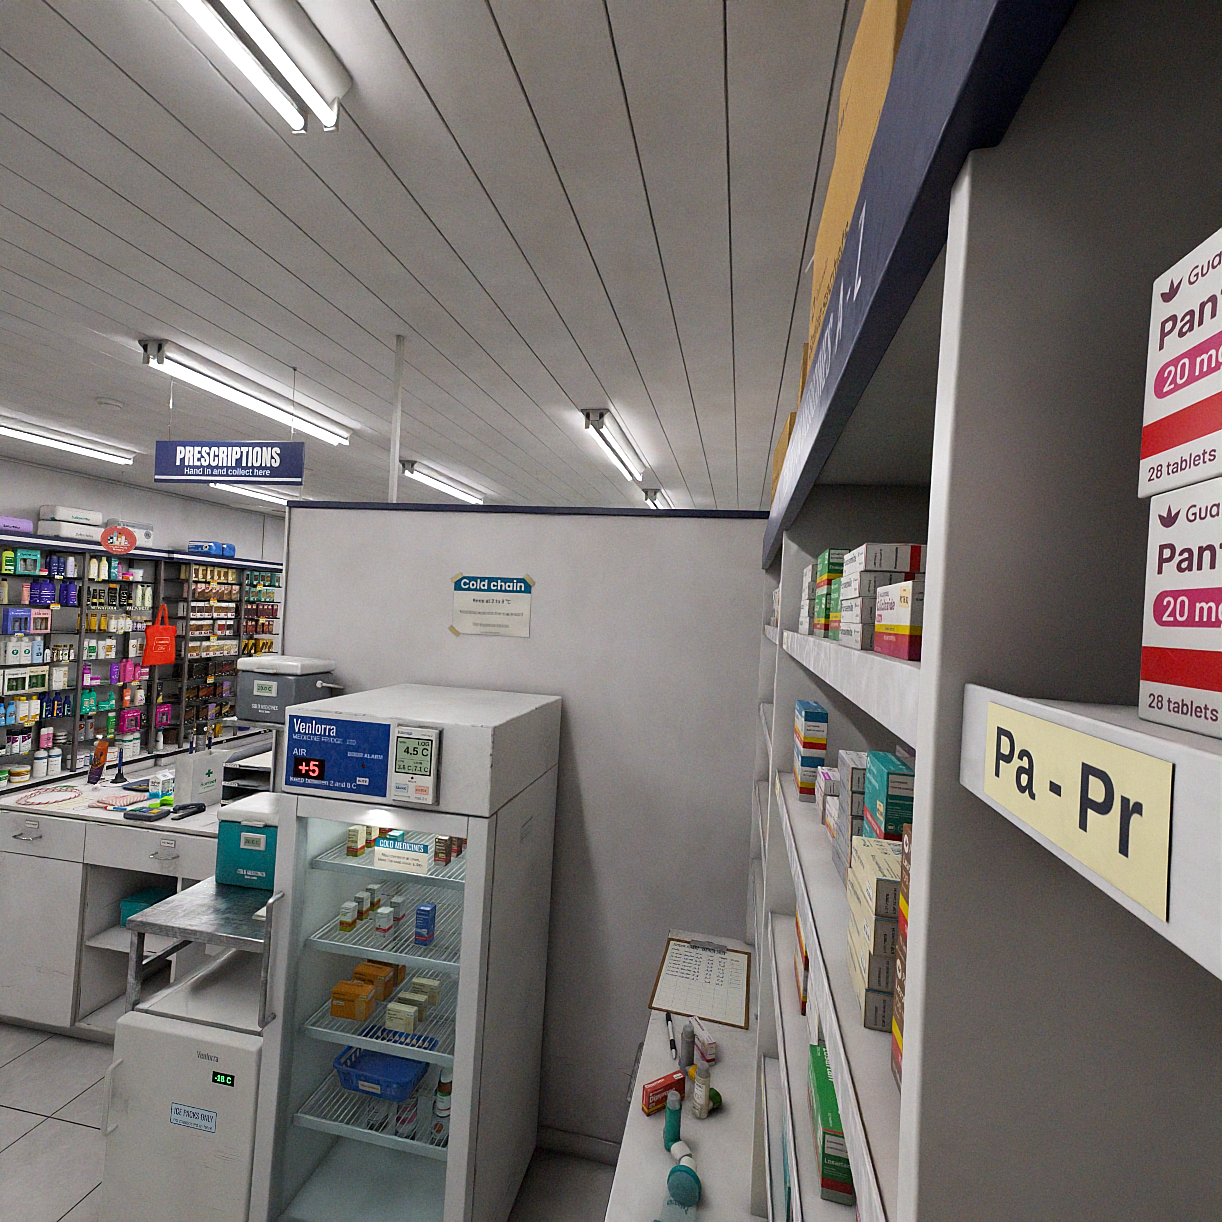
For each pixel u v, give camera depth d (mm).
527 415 3337
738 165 1420
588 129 1340
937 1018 184
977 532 183
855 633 456
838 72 1175
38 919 2552
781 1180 760
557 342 2401
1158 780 98
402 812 1593
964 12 166
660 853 2092
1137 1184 174
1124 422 176
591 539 2154
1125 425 176
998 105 169
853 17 1072
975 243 184
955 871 183
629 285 1956
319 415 3528
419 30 1139
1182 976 172
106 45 1224
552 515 2184
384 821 1603
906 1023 198
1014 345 182
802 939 745
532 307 2134
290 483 2831
